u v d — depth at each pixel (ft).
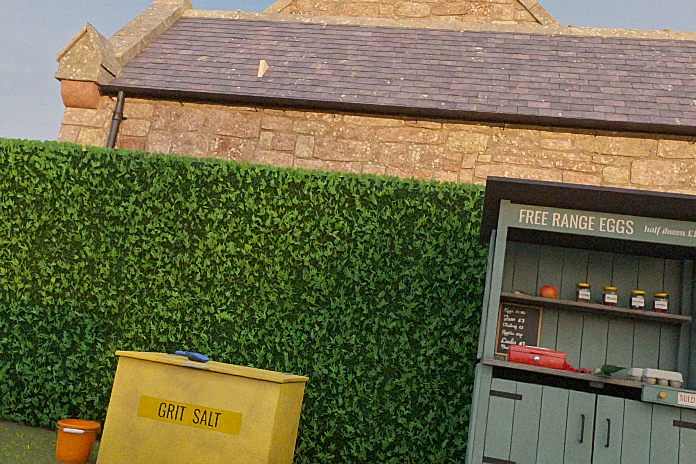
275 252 12.800
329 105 22.215
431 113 21.505
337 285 12.448
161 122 23.763
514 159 21.074
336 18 28.706
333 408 11.798
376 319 12.061
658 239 9.381
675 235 9.351
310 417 11.891
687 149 20.151
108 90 24.012
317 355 12.091
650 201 9.172
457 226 12.325
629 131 20.430
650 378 9.326
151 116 23.912
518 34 26.645
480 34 26.821
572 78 23.279
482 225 10.968
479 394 9.374
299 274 12.632
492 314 9.578
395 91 23.078
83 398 12.868
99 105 24.422
